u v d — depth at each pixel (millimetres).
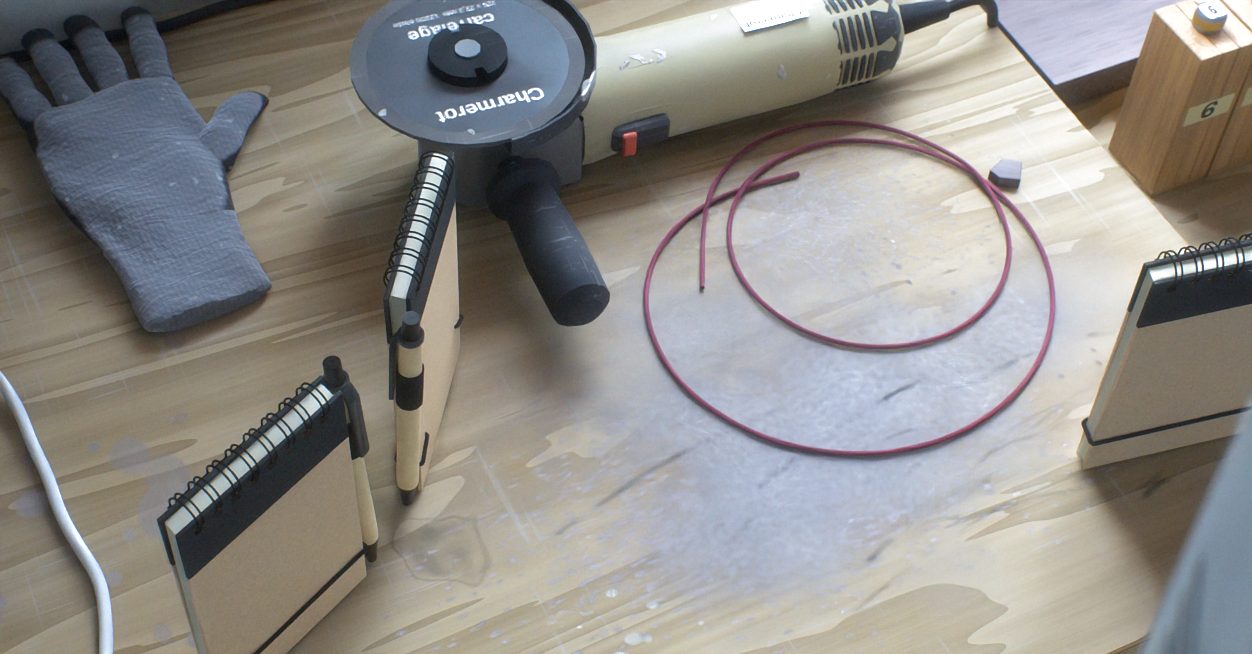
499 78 990
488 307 1001
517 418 956
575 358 982
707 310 1006
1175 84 1140
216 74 1106
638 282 1017
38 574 888
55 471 924
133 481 922
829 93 1117
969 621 891
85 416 946
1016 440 960
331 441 794
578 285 948
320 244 1025
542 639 876
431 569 897
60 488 918
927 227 1051
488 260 1023
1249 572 201
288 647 862
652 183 1064
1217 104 1153
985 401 975
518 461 939
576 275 952
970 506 933
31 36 1079
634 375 976
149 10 1156
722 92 1051
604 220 1045
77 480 922
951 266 1033
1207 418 940
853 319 1006
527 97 981
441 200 854
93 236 997
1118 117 1206
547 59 1001
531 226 976
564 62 1000
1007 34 1244
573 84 990
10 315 985
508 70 994
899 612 893
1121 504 937
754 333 997
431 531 911
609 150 1045
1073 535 924
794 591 897
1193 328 875
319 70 1112
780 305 1010
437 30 1011
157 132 1039
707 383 975
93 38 1082
